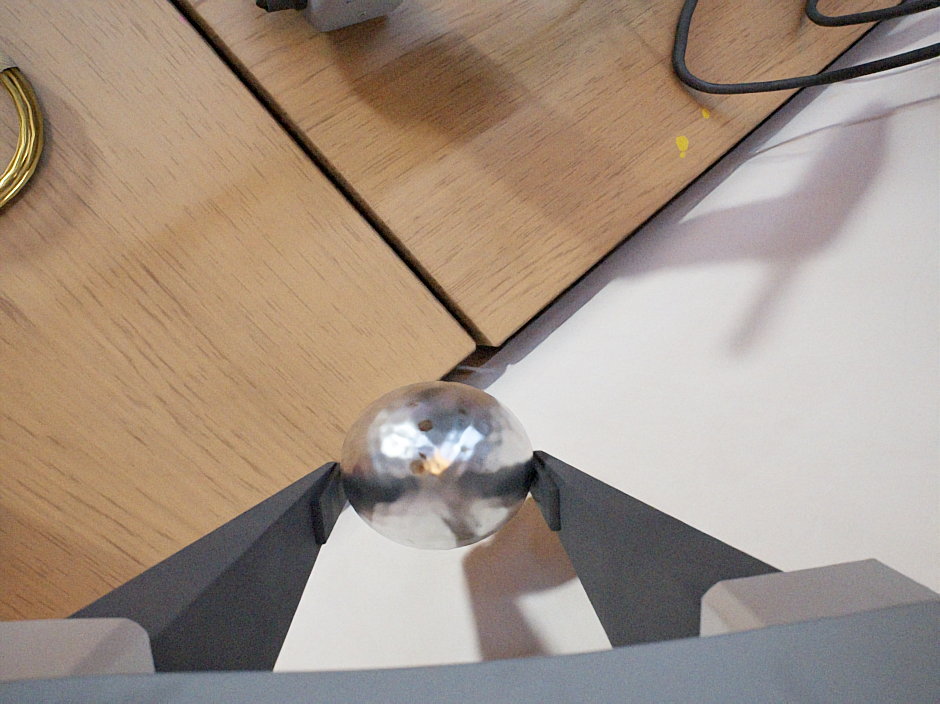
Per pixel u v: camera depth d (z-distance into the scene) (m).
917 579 0.090
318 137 0.222
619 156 0.283
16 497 0.185
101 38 0.185
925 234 0.169
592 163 0.276
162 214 0.200
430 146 0.241
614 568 0.076
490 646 0.134
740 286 0.212
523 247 0.264
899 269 0.163
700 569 0.058
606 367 0.221
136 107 0.193
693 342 0.200
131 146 0.193
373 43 0.227
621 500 0.089
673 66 0.292
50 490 0.190
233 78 0.206
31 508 0.187
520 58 0.256
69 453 0.192
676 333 0.212
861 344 0.148
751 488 0.131
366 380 0.238
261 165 0.214
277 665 0.173
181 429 0.209
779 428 0.141
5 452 0.183
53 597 0.191
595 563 0.086
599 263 0.324
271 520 0.086
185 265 0.205
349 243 0.231
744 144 0.357
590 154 0.275
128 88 0.191
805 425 0.137
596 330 0.253
